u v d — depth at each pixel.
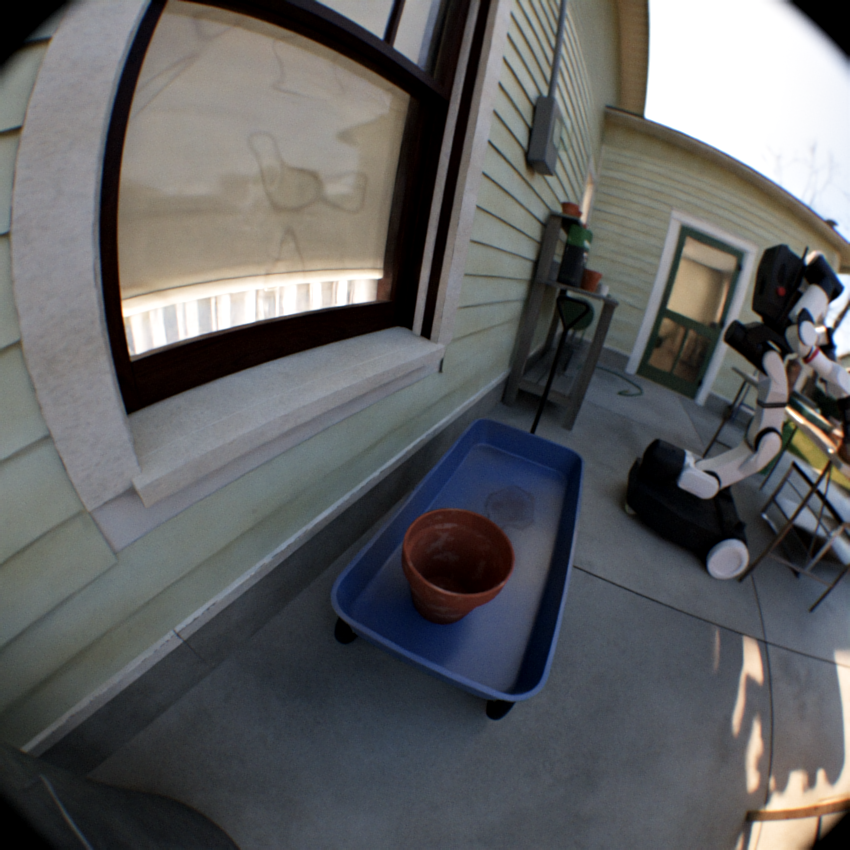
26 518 0.192
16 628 0.153
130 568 0.361
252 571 0.622
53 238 0.141
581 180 2.133
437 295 0.927
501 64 0.565
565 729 0.574
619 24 1.625
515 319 1.783
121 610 0.343
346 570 0.573
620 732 0.546
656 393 3.173
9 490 0.169
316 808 0.362
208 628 0.538
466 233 0.861
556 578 0.674
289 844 0.266
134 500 0.359
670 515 1.141
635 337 3.461
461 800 0.421
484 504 0.932
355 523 0.988
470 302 1.118
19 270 0.120
